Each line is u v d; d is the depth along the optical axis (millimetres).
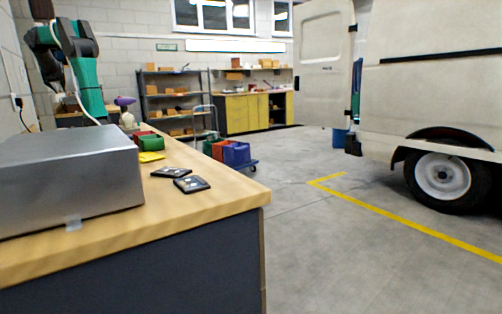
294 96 3409
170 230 518
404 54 2277
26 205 459
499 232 1960
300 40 3179
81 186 496
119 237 471
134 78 5101
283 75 6845
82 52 873
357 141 2835
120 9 4766
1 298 408
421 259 1714
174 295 563
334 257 1770
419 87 2209
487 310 1329
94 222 511
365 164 3591
